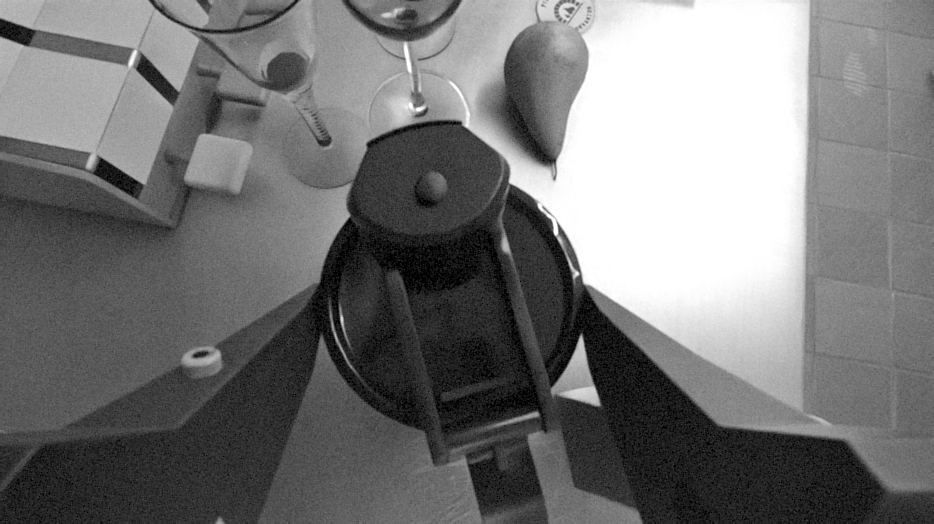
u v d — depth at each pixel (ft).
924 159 4.588
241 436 0.289
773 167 1.242
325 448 1.048
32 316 1.094
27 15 0.938
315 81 1.257
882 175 4.526
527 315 0.354
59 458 0.171
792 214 1.213
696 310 1.147
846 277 4.284
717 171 1.234
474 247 0.369
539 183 1.210
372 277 0.407
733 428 0.228
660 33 1.326
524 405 0.356
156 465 0.220
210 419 0.257
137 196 1.031
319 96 1.247
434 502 1.030
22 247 1.130
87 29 0.942
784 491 0.200
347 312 0.400
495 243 0.361
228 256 1.141
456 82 1.270
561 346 0.391
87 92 0.910
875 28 4.918
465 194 0.323
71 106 0.902
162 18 0.981
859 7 4.969
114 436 0.194
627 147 1.242
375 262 0.410
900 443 0.170
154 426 0.232
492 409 0.377
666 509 0.292
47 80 0.913
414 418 0.373
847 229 4.391
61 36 0.939
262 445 0.315
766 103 1.285
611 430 0.360
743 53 1.320
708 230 1.195
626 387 0.331
